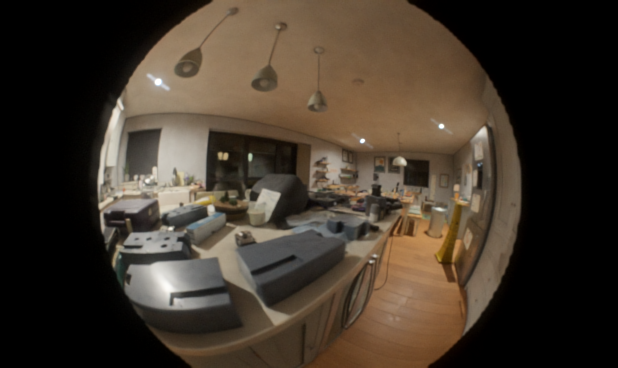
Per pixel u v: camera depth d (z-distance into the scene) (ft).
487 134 1.305
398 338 1.407
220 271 0.579
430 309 1.860
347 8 0.924
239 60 2.850
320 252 0.924
